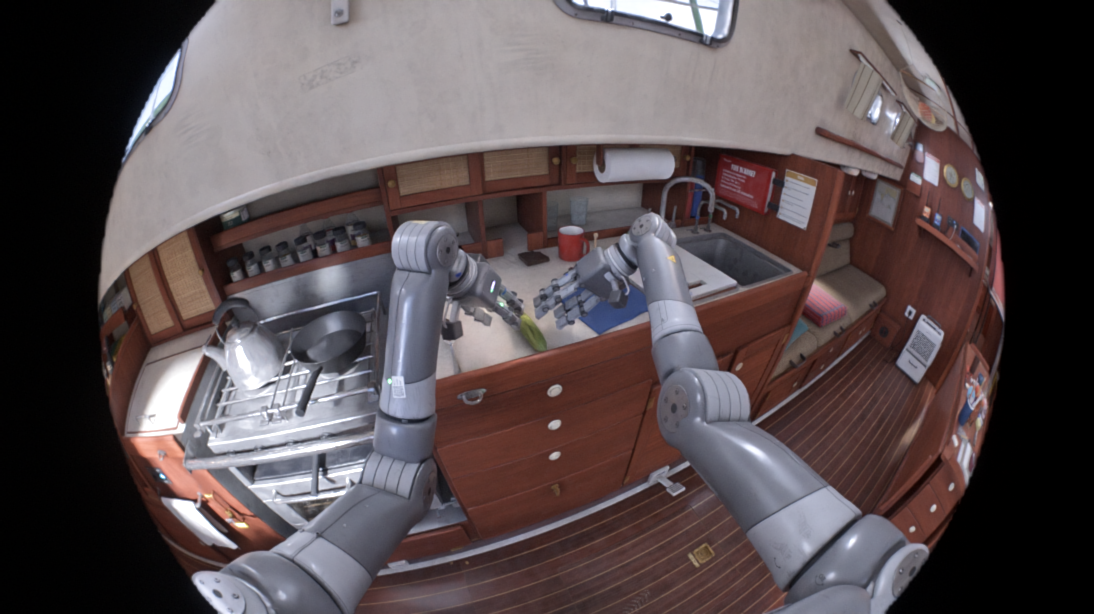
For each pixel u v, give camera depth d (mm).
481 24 432
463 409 631
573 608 884
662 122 689
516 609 880
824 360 1603
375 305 1007
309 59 354
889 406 1435
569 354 662
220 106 310
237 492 549
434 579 952
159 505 399
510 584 961
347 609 166
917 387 1495
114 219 196
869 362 1793
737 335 948
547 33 479
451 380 585
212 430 499
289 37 308
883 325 1910
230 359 550
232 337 557
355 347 670
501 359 670
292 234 980
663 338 424
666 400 379
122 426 263
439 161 843
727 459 270
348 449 708
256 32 262
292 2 263
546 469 873
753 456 252
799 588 138
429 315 382
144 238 323
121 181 169
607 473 1044
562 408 748
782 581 162
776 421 1512
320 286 897
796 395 1644
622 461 1037
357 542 230
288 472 622
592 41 513
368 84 430
